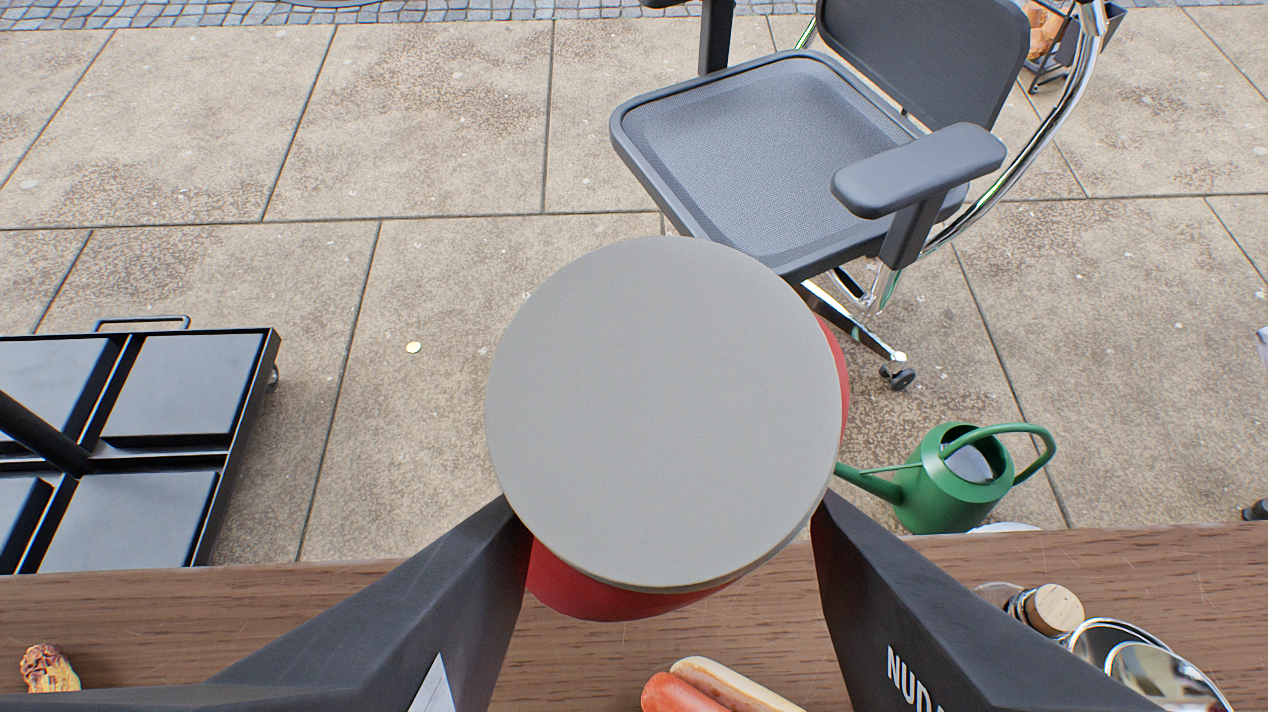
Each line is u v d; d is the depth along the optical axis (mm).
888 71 1218
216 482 1201
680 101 1317
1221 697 272
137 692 59
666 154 1232
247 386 1311
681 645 314
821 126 1280
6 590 327
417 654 81
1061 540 343
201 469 1247
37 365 1327
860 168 913
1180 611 324
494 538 102
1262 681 307
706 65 1357
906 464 1203
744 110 1307
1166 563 337
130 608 323
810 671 308
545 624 319
